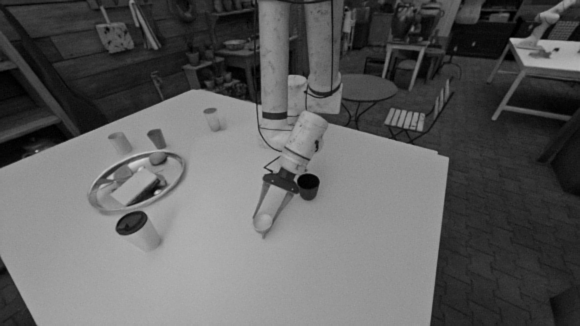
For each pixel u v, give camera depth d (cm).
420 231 73.6
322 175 96.5
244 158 107.8
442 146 250.6
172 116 145.7
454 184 204.3
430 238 71.5
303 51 396.0
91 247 73.1
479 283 138.1
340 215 79.7
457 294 133.7
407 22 328.5
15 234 78.1
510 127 276.8
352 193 87.7
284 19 66.4
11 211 86.4
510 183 202.9
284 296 59.7
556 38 425.7
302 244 71.4
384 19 572.5
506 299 130.7
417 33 323.2
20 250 73.1
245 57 260.3
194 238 74.4
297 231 75.2
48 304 60.1
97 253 71.3
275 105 76.1
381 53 396.8
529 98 338.8
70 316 57.7
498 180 206.4
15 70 148.4
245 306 58.1
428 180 91.9
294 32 377.4
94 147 119.9
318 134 67.4
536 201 186.0
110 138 109.9
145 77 222.5
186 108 154.7
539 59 258.7
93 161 110.1
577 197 187.8
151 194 90.9
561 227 166.4
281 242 72.2
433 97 353.5
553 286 135.4
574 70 227.4
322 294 59.8
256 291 60.9
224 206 84.8
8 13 121.9
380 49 606.2
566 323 115.0
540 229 165.6
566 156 202.6
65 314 58.1
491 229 167.0
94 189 92.3
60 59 168.0
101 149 118.2
